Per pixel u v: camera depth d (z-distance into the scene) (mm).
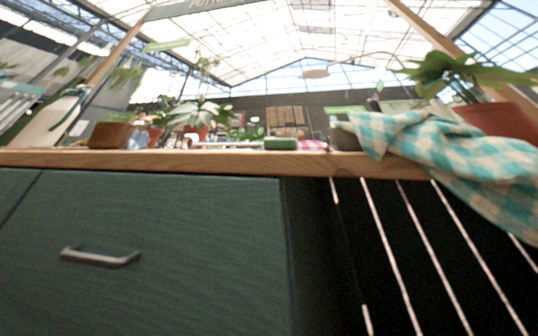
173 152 371
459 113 415
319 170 292
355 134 341
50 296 258
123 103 12625
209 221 277
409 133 300
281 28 10510
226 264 241
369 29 3335
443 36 706
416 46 8943
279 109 11375
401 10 869
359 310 446
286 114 11023
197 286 233
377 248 509
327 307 318
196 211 290
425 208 542
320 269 347
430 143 269
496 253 459
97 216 318
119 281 252
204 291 228
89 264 252
